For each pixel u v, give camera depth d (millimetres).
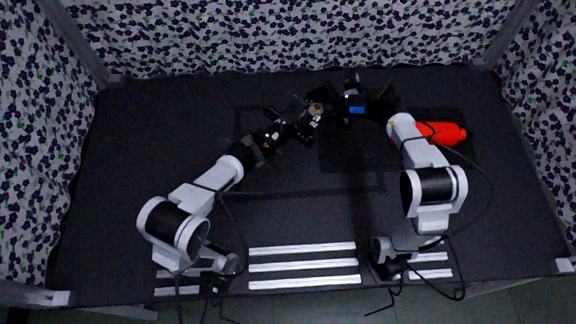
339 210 1007
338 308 1540
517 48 1145
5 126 812
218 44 1150
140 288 903
